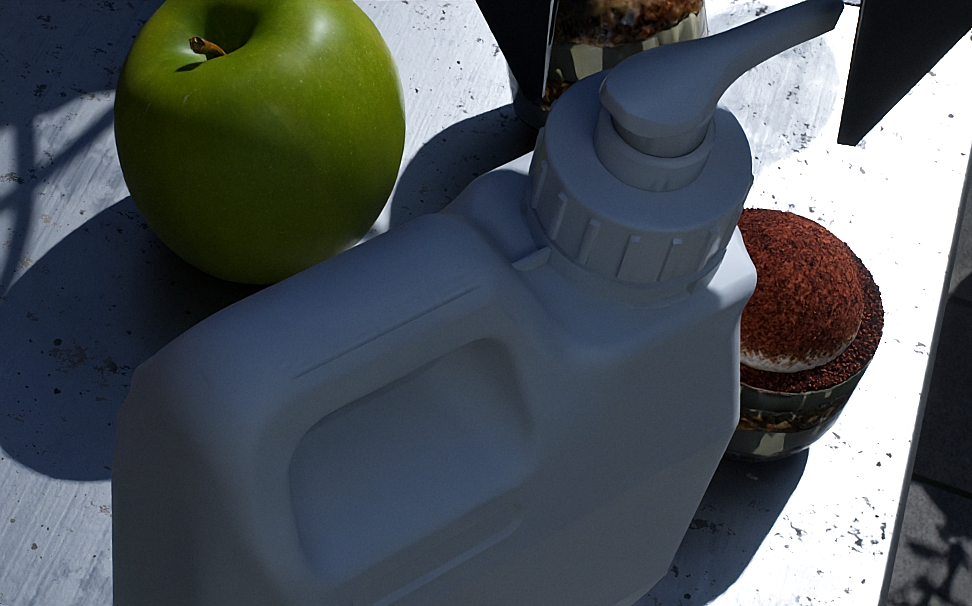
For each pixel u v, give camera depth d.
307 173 0.573
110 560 0.573
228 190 0.571
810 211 0.690
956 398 1.725
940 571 1.622
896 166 0.708
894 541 0.620
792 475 0.626
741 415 0.589
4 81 0.669
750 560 0.606
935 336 0.669
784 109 0.716
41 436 0.593
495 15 0.433
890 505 0.625
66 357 0.610
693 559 0.603
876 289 0.603
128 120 0.578
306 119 0.567
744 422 0.591
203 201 0.575
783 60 0.730
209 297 0.631
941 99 0.731
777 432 0.595
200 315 0.627
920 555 1.627
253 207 0.575
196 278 0.635
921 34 0.416
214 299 0.631
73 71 0.676
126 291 0.628
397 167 0.609
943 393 1.726
